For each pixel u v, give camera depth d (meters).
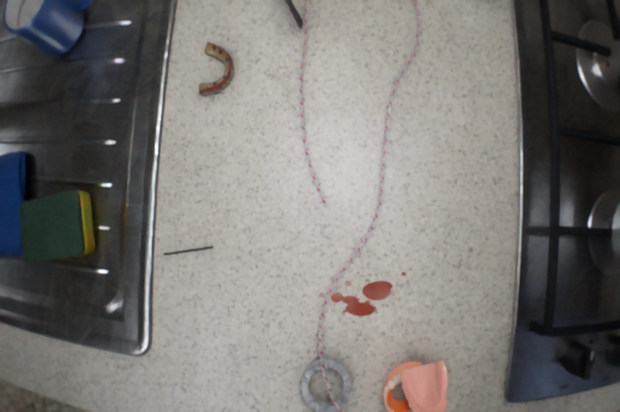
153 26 0.439
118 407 0.419
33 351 0.422
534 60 0.433
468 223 0.430
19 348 0.422
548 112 0.430
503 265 0.427
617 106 0.430
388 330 0.424
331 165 0.433
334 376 0.422
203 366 0.422
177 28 0.441
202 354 0.423
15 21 0.375
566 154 0.428
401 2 0.442
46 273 0.431
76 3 0.420
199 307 0.425
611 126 0.430
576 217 0.424
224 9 0.442
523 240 0.423
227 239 0.429
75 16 0.418
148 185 0.428
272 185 0.432
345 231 0.430
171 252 0.428
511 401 0.414
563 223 0.424
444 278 0.427
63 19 0.396
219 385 0.421
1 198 0.416
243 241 0.429
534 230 0.423
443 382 0.408
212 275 0.427
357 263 0.428
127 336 0.421
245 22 0.441
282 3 0.442
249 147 0.434
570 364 0.399
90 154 0.438
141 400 0.420
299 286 0.427
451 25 0.441
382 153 0.434
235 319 0.425
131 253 0.426
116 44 0.444
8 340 0.422
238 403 0.420
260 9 0.442
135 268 0.425
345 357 0.423
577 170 0.427
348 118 0.436
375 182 0.432
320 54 0.439
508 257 0.428
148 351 0.422
